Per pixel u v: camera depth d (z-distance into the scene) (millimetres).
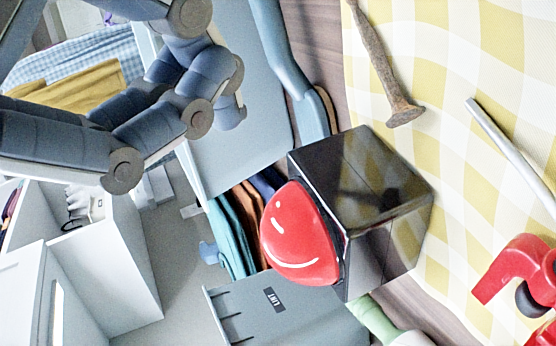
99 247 857
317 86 386
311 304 495
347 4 285
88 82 1277
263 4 336
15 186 1232
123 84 1333
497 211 219
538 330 200
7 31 82
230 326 483
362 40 267
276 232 284
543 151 171
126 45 1380
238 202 687
